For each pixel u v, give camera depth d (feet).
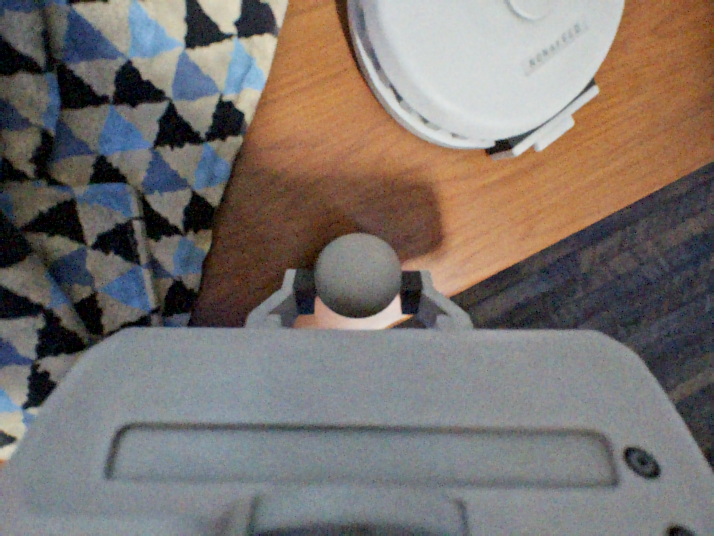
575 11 0.469
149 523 0.238
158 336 0.410
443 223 0.637
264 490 0.282
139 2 0.451
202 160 0.499
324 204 0.586
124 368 0.375
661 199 3.740
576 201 0.682
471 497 0.276
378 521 0.230
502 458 0.306
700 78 0.678
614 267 3.812
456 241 0.650
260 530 0.253
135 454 0.314
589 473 0.295
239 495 0.276
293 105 0.544
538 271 3.630
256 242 0.578
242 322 0.602
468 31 0.448
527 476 0.294
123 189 0.490
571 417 0.325
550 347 0.387
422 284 0.518
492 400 0.340
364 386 0.354
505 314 3.662
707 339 4.339
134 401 0.346
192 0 0.449
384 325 0.658
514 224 0.666
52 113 0.460
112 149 0.495
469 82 0.471
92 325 0.520
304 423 0.325
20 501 0.257
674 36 0.647
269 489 0.282
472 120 0.495
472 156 0.620
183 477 0.298
